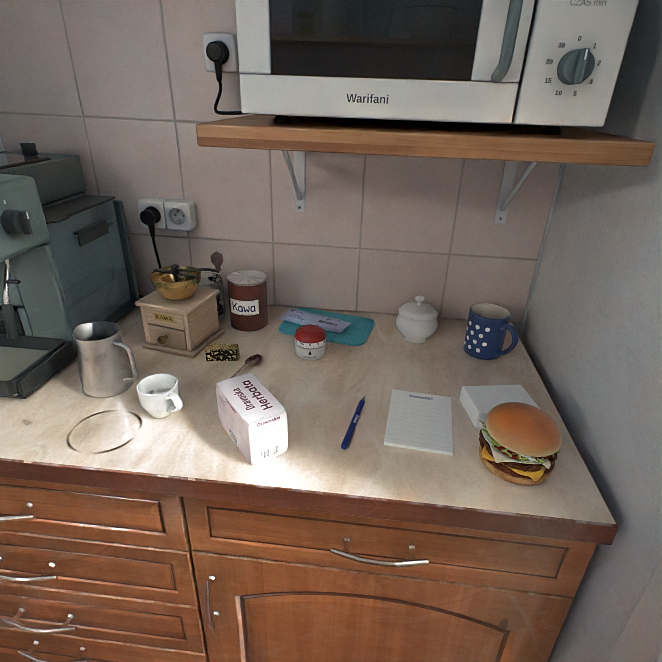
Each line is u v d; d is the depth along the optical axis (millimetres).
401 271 1095
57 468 670
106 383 797
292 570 748
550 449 632
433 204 1017
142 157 1041
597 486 664
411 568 714
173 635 873
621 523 653
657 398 594
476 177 983
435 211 1024
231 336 1024
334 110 603
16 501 745
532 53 552
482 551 681
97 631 894
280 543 724
